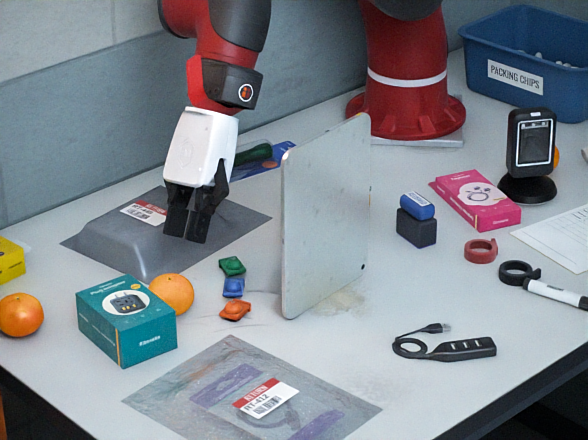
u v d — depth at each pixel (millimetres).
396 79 2412
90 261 2099
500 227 2176
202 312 1976
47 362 1871
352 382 1829
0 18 2056
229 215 2215
